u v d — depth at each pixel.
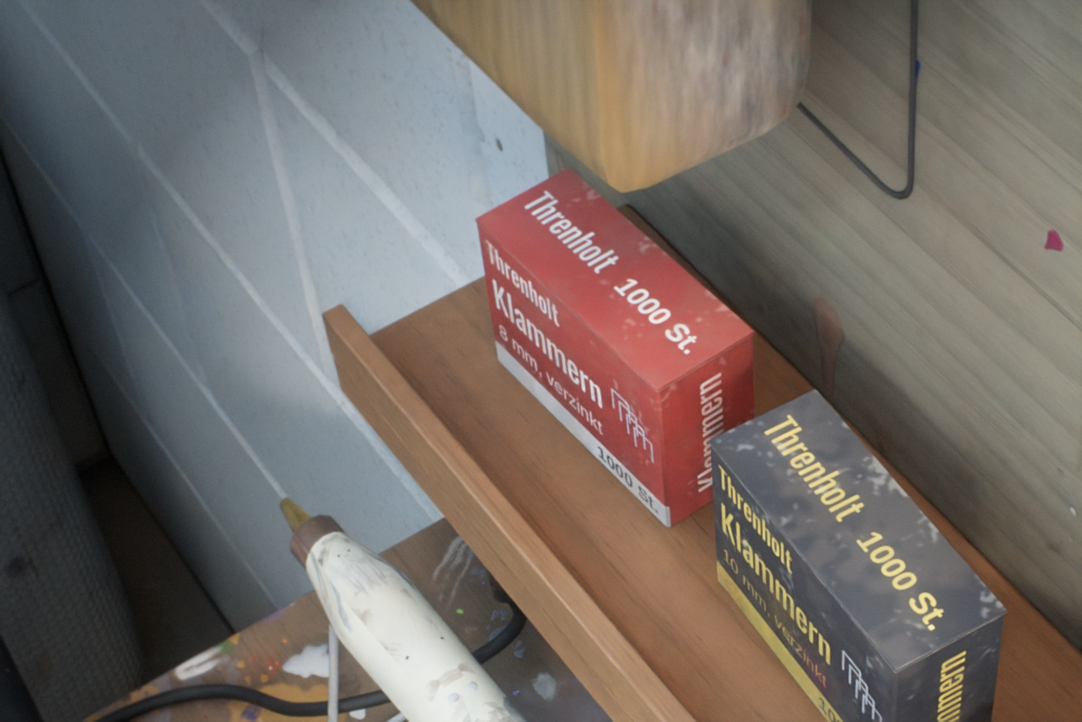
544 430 0.587
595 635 0.528
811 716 0.533
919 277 0.518
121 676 1.989
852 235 0.536
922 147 0.486
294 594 1.661
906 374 0.549
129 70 1.265
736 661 0.543
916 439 0.563
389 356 0.604
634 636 0.547
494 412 0.591
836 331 0.570
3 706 0.748
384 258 1.010
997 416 0.521
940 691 0.494
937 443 0.554
